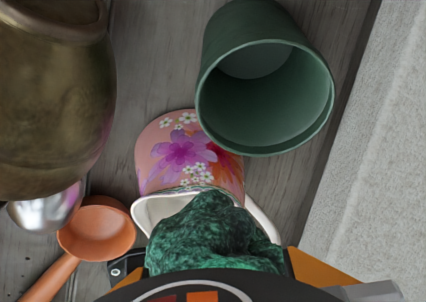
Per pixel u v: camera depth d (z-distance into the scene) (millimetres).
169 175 570
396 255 558
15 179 442
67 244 657
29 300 694
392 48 482
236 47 496
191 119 609
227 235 301
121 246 667
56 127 442
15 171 439
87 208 631
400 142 500
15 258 690
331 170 566
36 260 694
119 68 593
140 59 591
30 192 456
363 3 586
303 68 572
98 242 676
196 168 570
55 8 446
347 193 530
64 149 453
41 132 437
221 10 565
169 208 642
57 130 443
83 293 724
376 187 519
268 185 676
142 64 594
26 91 426
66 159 458
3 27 422
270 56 594
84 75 452
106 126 486
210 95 559
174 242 301
